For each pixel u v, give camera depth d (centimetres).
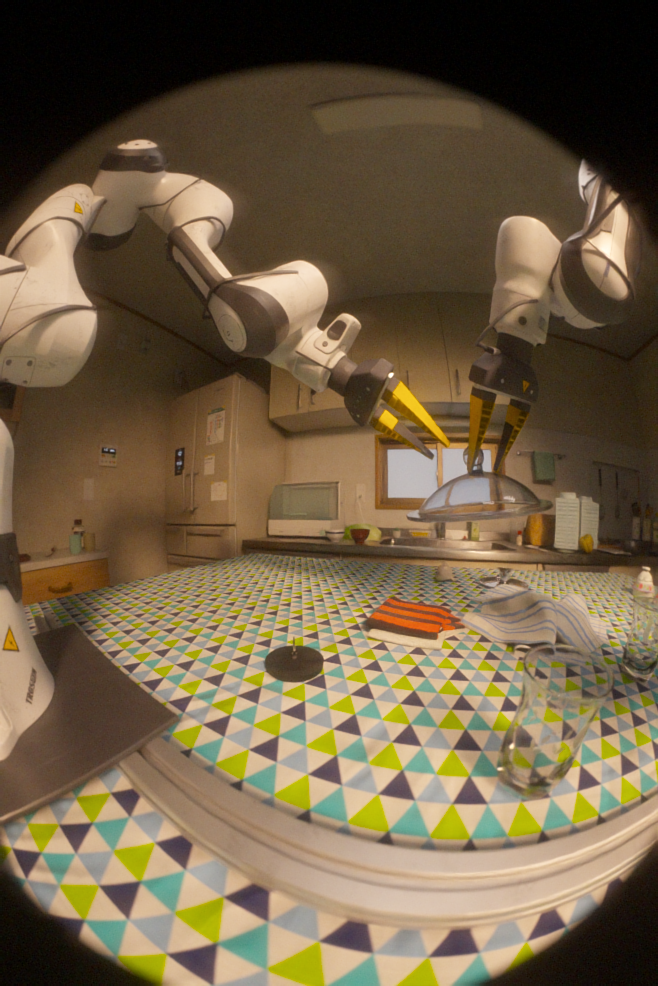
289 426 187.6
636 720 9.2
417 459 180.6
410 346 131.2
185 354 173.5
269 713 24.6
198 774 12.3
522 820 8.5
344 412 158.9
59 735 10.0
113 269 74.1
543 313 17.8
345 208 68.0
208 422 148.4
